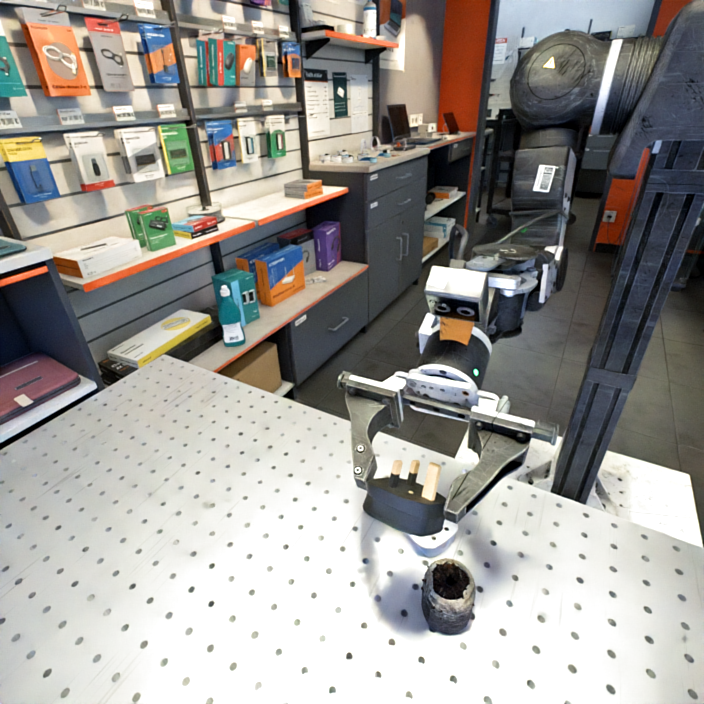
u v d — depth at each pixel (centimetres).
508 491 45.0
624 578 36.5
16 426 94.6
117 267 114.3
